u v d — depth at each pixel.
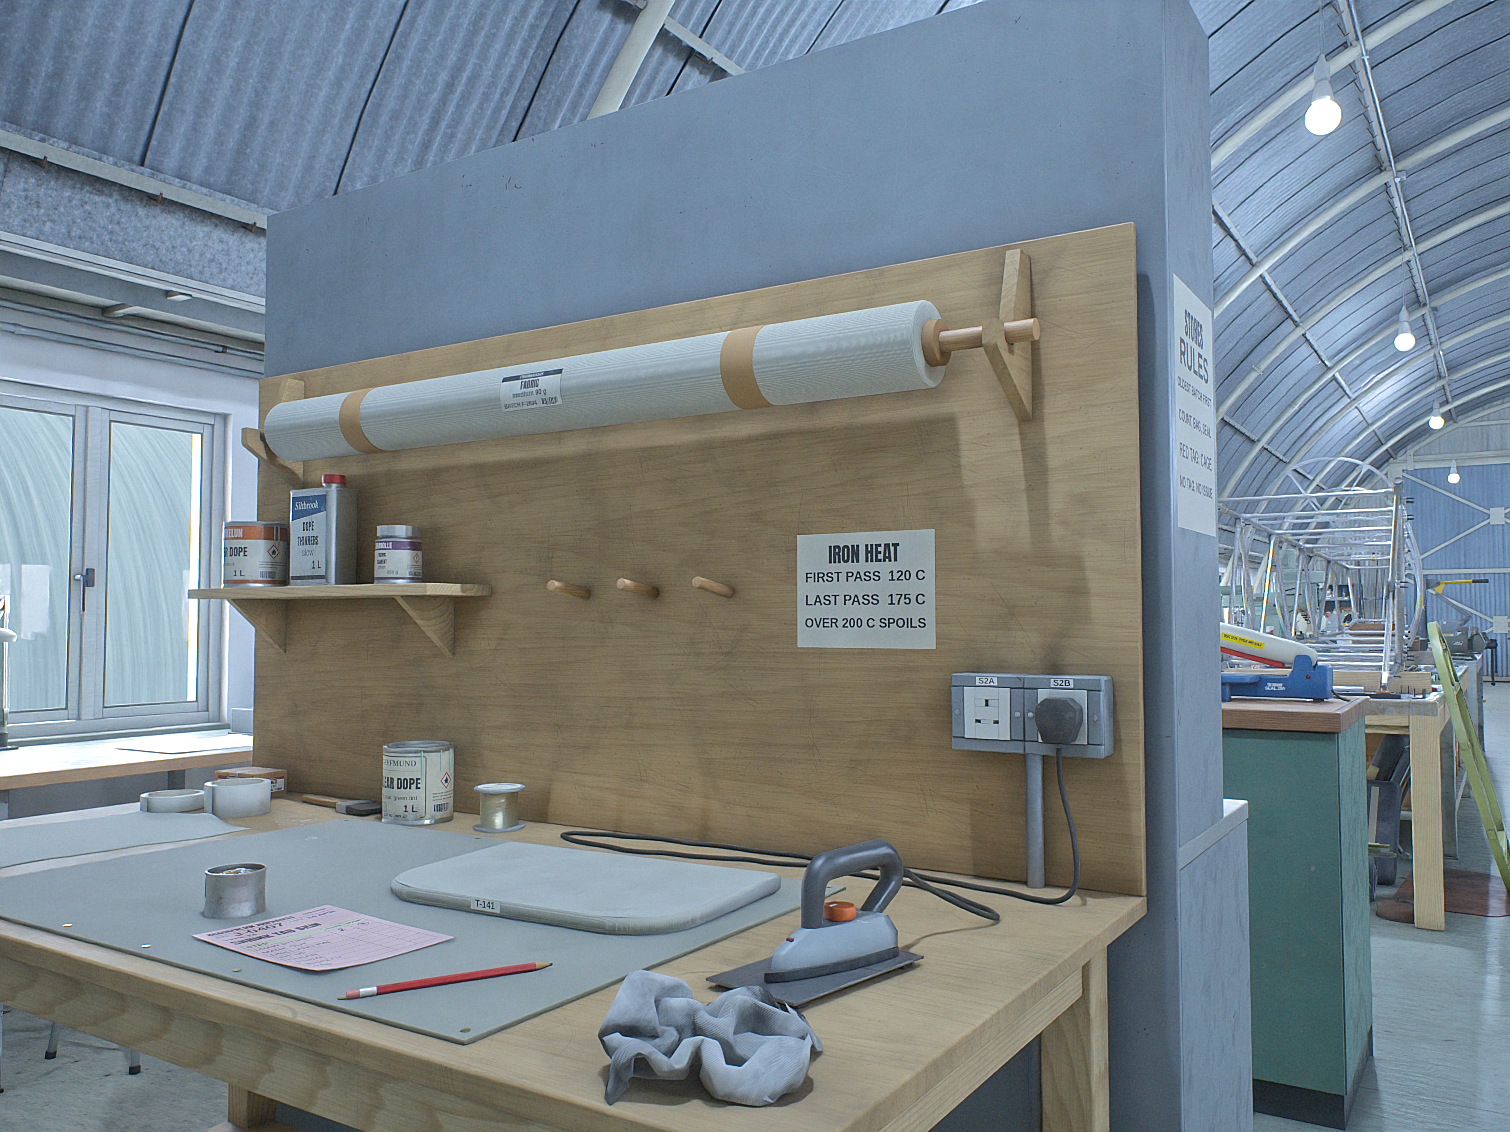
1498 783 8.253
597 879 1.326
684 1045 0.772
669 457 1.700
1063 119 1.434
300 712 2.129
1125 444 1.348
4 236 3.115
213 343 4.136
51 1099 2.851
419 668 1.966
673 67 4.600
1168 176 1.379
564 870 1.371
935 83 1.529
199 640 4.137
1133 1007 1.350
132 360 3.902
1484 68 8.515
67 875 1.421
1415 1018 3.413
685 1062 0.765
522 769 1.832
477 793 1.882
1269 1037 2.712
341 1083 0.962
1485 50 8.250
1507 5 7.690
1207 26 6.701
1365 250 11.305
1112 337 1.361
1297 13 7.008
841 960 1.013
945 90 1.520
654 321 1.724
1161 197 1.367
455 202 2.006
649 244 1.775
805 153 1.632
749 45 4.783
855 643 1.525
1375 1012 3.465
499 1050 0.853
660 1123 0.729
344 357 2.148
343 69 3.656
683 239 1.740
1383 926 4.431
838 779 1.532
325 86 3.640
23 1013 3.475
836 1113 0.743
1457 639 8.716
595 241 1.833
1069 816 1.302
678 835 1.666
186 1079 2.974
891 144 1.560
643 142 1.788
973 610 1.440
